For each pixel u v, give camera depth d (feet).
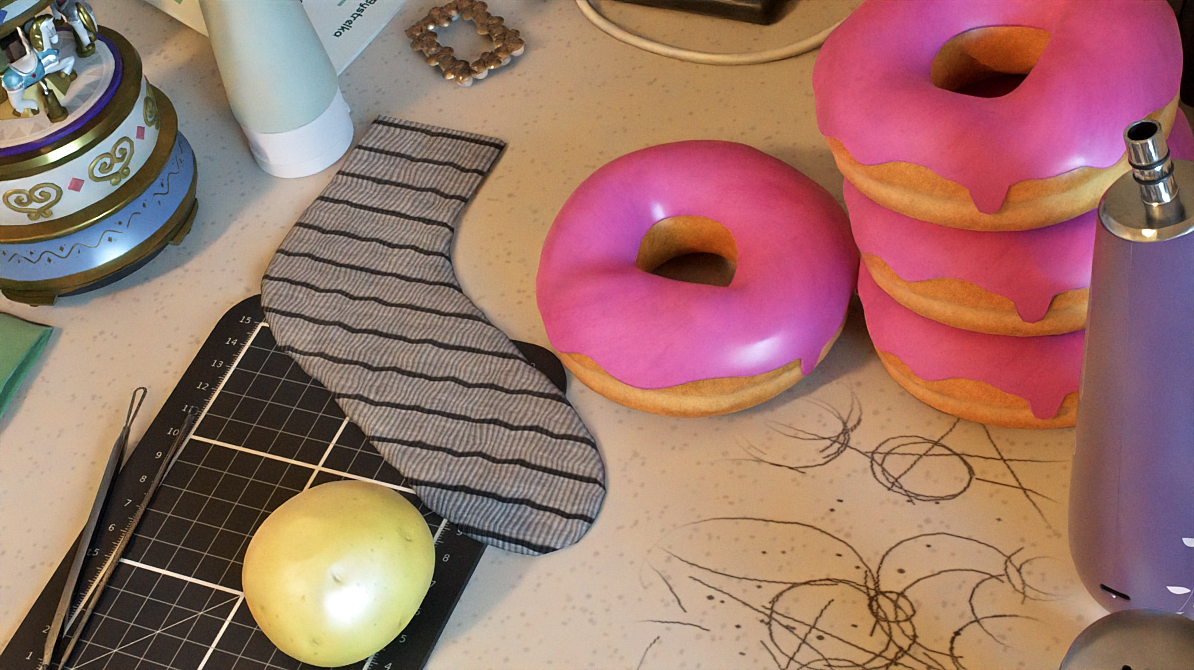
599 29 2.602
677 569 2.056
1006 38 1.972
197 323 2.400
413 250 2.394
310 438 2.244
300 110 2.448
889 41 1.928
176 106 2.659
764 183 2.197
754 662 1.972
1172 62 1.871
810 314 2.098
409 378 2.257
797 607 2.002
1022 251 1.905
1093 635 1.512
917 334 2.040
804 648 1.971
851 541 2.040
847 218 2.199
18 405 2.369
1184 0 2.271
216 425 2.281
